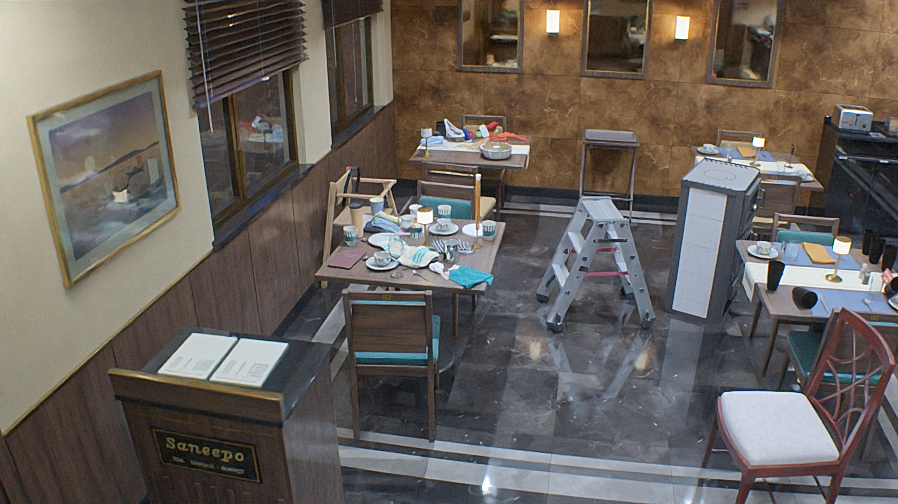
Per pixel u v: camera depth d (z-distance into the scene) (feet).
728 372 13.145
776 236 13.246
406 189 22.994
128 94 8.778
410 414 12.154
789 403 9.572
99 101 8.207
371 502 10.178
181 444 7.572
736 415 9.432
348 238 12.749
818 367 9.733
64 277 7.830
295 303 15.158
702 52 19.473
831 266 11.875
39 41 7.102
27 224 7.210
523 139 19.391
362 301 10.639
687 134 20.538
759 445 8.809
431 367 11.026
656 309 15.506
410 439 11.530
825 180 19.144
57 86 7.481
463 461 11.019
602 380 13.027
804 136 19.790
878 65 18.466
